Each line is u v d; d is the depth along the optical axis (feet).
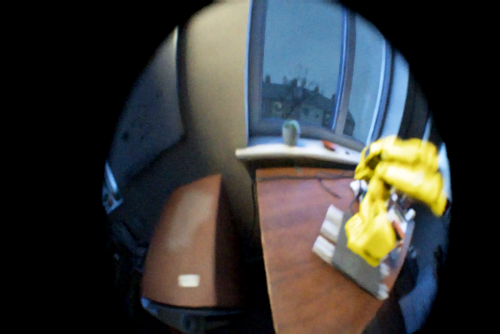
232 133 0.949
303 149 1.203
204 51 0.283
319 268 0.543
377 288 0.338
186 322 0.731
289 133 1.084
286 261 0.570
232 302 0.448
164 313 0.631
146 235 1.289
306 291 0.464
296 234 0.688
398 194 1.527
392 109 0.960
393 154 0.272
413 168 0.168
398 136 1.148
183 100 0.509
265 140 1.340
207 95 0.606
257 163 1.254
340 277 0.498
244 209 1.676
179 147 0.787
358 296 0.403
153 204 0.995
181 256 0.347
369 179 0.642
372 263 0.431
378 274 0.390
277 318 0.377
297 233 0.693
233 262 0.733
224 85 0.609
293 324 0.359
